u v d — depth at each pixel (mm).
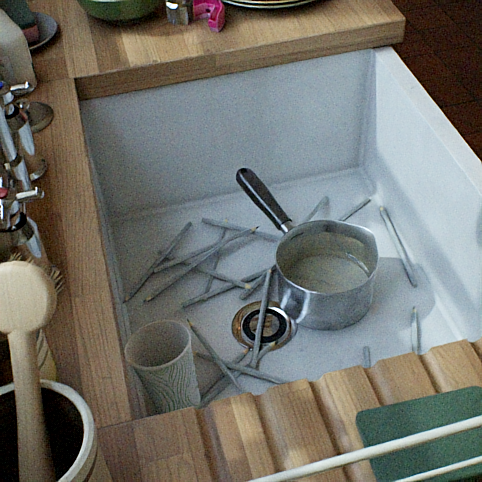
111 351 674
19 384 494
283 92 1115
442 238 992
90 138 1084
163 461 594
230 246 1140
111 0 1030
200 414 631
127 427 618
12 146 728
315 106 1147
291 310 1018
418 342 995
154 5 1066
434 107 988
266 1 1074
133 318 1048
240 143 1159
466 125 2386
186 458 595
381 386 642
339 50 1082
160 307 1060
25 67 957
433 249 1029
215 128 1128
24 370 492
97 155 1107
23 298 480
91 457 480
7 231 689
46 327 698
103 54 1042
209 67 1047
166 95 1068
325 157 1221
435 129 954
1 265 480
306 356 988
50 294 482
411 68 2636
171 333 910
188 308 1056
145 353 912
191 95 1079
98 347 678
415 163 1030
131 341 890
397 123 1064
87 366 664
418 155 1014
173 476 585
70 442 556
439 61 2659
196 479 582
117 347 677
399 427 592
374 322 1023
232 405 628
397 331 1010
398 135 1069
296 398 630
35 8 1149
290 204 1201
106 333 689
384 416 600
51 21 1089
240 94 1099
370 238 1031
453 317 1009
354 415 616
